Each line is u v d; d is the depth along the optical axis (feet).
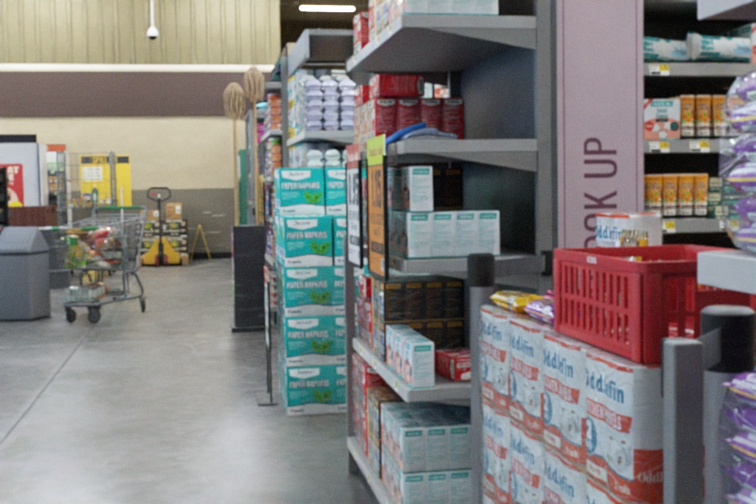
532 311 7.218
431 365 9.473
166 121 53.672
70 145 52.819
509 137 10.817
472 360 8.785
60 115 52.546
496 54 11.200
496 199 11.360
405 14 9.290
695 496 3.889
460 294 10.939
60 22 52.563
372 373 11.715
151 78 53.305
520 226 10.530
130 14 53.114
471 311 8.766
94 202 35.601
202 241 54.385
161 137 53.670
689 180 10.081
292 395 16.196
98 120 53.013
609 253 6.632
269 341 17.044
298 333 16.156
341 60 21.647
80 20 52.745
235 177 25.881
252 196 35.855
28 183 43.383
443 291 10.900
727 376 4.578
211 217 54.403
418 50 10.805
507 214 10.967
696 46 10.196
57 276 38.763
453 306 10.930
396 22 9.409
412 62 11.828
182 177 53.995
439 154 9.346
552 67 9.495
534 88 9.559
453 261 9.428
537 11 9.430
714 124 10.264
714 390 4.618
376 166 9.838
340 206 17.165
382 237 9.621
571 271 6.308
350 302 12.788
